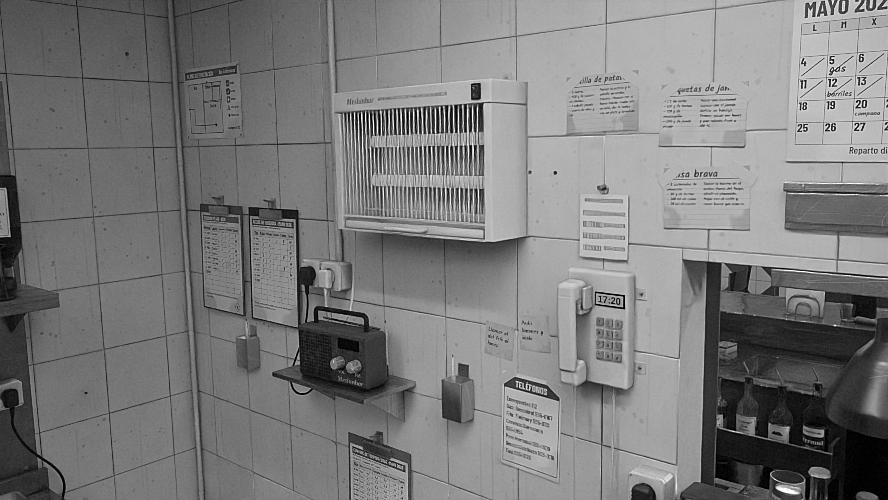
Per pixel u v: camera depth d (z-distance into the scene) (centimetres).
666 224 131.0
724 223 124.3
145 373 233.7
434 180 160.7
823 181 113.8
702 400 142.4
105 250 221.4
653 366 136.0
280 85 199.2
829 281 115.1
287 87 197.3
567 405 149.4
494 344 160.0
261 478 226.4
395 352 181.0
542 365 152.4
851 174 111.2
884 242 109.3
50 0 204.9
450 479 173.4
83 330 218.2
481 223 144.3
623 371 136.6
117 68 220.2
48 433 212.8
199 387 244.9
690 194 127.7
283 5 194.6
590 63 137.7
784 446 264.3
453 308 166.9
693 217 127.8
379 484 188.5
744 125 120.4
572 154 142.4
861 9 107.8
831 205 111.8
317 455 206.4
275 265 207.3
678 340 132.2
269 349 216.1
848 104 110.2
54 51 206.6
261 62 203.5
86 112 214.3
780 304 345.4
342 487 200.6
